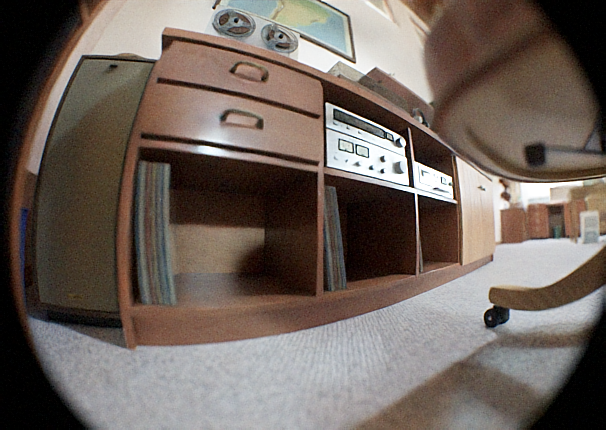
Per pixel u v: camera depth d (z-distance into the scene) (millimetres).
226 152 462
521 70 104
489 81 133
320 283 555
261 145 485
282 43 746
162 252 395
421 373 297
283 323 510
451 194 1044
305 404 246
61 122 301
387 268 918
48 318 255
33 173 403
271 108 507
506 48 93
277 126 511
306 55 1259
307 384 299
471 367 273
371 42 1704
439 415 183
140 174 382
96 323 340
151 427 141
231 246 866
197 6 878
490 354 292
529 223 3653
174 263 452
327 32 1388
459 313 552
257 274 844
